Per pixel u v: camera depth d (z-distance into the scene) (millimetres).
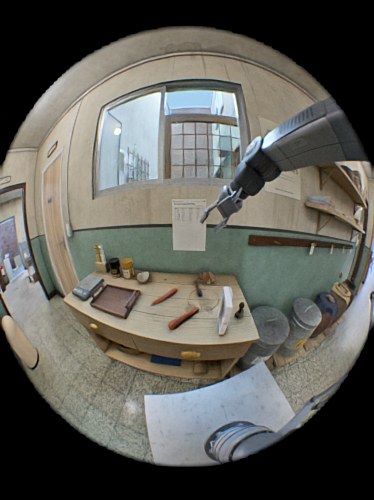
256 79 263
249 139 525
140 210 718
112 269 715
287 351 585
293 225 642
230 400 226
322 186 462
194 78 359
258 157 133
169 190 667
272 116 402
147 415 165
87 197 710
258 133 483
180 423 149
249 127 488
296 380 349
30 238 754
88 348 760
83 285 561
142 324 440
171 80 374
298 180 531
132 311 501
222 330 375
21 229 1241
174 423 147
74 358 557
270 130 453
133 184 693
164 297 586
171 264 817
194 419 166
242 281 813
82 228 802
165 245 777
